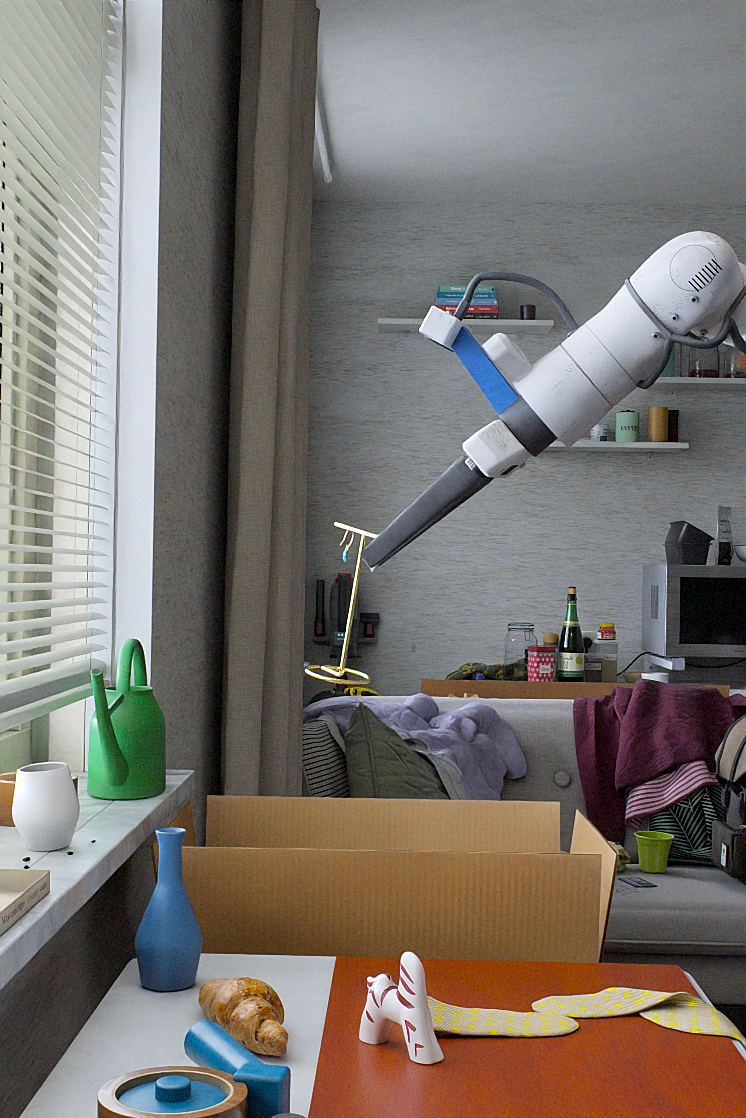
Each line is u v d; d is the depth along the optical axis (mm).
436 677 5032
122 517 1996
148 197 1999
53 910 1211
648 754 3573
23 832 1425
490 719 3670
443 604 5033
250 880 1567
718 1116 1065
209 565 2584
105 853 1428
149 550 1995
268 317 2565
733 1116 1066
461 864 1562
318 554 5047
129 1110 921
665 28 3422
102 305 1991
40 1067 1413
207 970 1442
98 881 1391
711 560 5008
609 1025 1277
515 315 5034
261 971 1441
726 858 3224
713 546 5008
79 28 1822
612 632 4816
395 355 5045
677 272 1147
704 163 4526
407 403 5042
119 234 2002
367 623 4996
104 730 1671
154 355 1997
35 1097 1089
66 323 1760
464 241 5041
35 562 2005
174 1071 994
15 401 1945
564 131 4224
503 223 5038
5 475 1929
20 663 1572
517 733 3720
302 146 2787
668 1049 1215
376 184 4832
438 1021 1242
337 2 3298
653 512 5015
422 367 5042
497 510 5030
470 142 4346
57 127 1750
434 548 5036
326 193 4957
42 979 1415
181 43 2174
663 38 3485
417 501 1225
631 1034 1253
